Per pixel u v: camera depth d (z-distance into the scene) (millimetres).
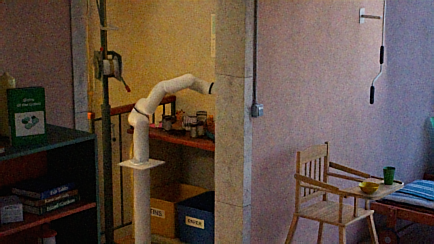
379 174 7040
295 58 5808
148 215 6284
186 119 6614
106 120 6396
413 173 7536
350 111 6502
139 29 7045
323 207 5903
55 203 4018
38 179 4126
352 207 5928
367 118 6725
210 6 6660
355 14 6321
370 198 5450
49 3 4108
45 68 4155
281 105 5772
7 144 3842
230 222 5686
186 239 6608
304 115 6014
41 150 3827
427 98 7502
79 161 4145
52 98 4220
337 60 6233
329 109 6261
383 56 6374
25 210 3980
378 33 6635
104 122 6399
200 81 6166
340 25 6185
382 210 6806
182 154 7104
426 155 7682
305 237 6299
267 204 5841
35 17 4057
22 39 4020
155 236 6720
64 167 4203
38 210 3945
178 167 7098
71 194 4098
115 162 7484
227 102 5493
